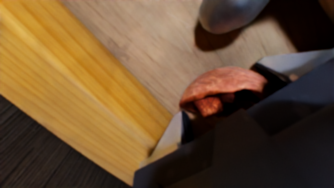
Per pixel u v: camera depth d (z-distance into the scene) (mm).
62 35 89
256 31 81
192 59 101
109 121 101
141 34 99
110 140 118
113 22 99
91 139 127
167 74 114
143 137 106
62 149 168
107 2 91
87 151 146
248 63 93
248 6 56
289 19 73
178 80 115
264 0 56
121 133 107
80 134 127
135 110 110
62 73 84
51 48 82
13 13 73
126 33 101
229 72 76
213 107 86
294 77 55
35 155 148
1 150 130
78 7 97
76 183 166
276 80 69
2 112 140
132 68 118
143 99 119
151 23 93
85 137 127
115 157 137
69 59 87
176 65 107
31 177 139
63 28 91
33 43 76
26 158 142
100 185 184
